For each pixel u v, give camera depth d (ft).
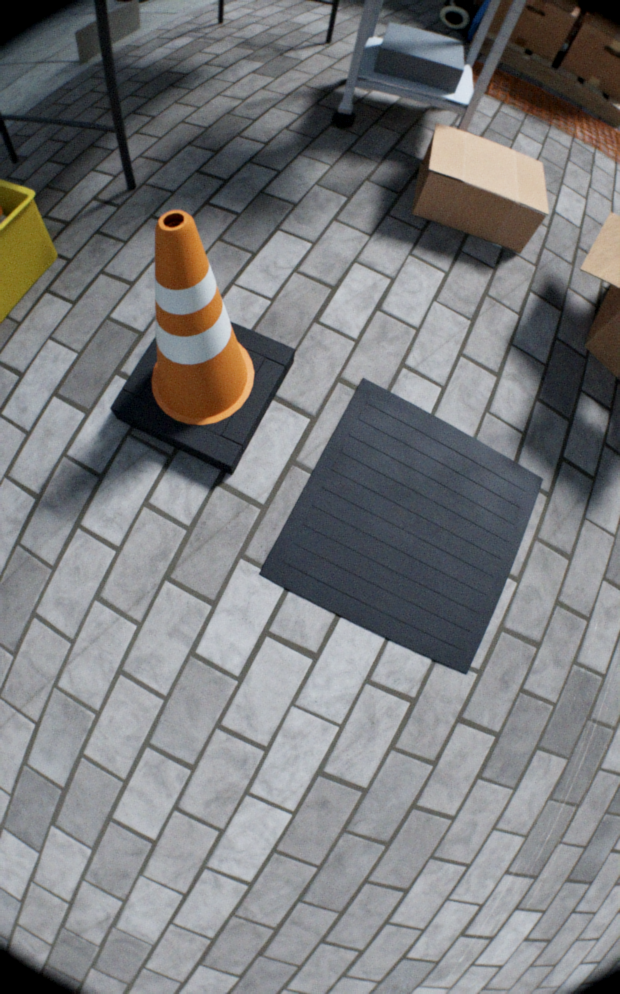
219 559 3.063
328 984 2.389
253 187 3.757
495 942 2.596
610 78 4.510
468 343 3.637
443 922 2.629
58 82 3.994
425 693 3.036
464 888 2.718
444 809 2.865
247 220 3.653
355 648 3.049
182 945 2.362
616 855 2.861
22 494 2.969
